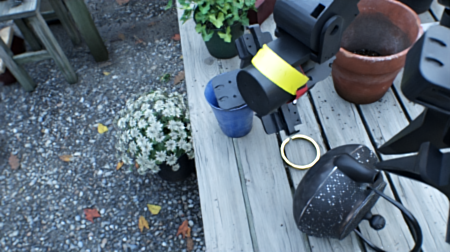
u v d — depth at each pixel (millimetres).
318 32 455
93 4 2348
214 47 835
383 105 761
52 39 1787
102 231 1535
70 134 1821
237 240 634
